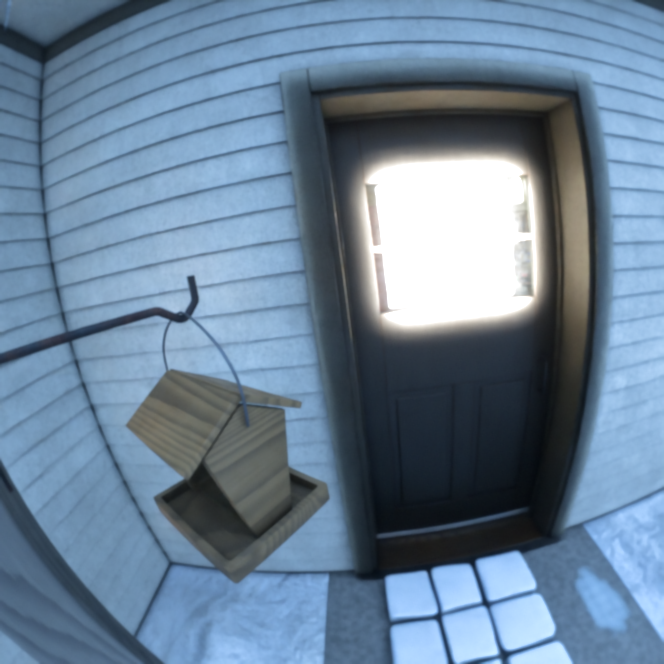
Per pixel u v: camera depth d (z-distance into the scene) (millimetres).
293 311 1056
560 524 1263
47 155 920
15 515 171
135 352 1105
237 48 840
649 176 877
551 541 1266
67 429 1018
